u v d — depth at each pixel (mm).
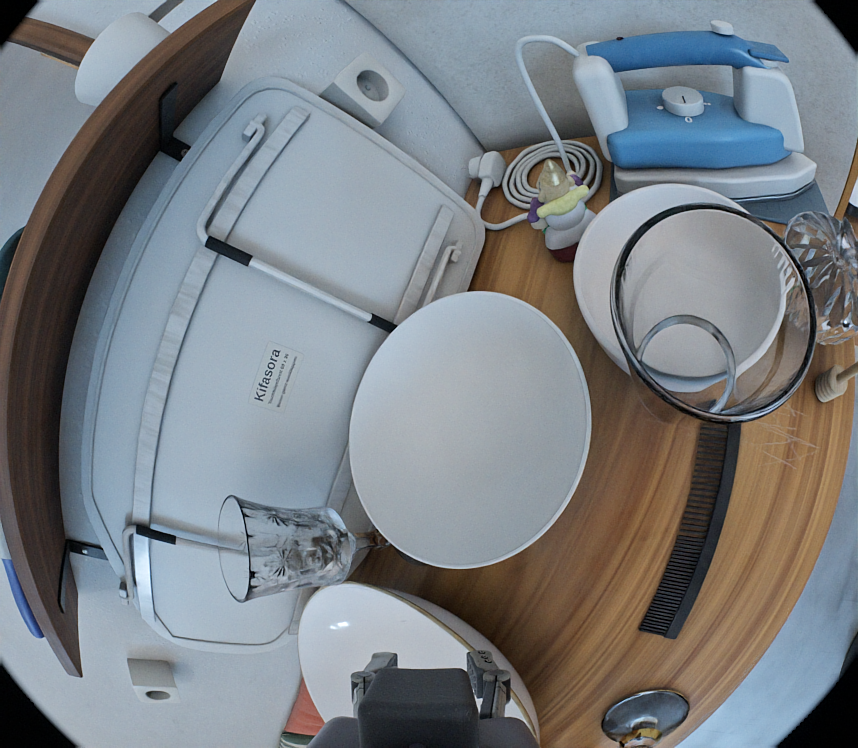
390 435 251
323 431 238
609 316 205
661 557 131
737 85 72
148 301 148
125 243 142
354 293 240
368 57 196
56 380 99
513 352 223
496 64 240
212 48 88
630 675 96
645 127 152
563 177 185
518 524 162
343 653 200
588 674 115
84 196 69
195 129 153
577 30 155
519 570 191
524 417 217
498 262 306
